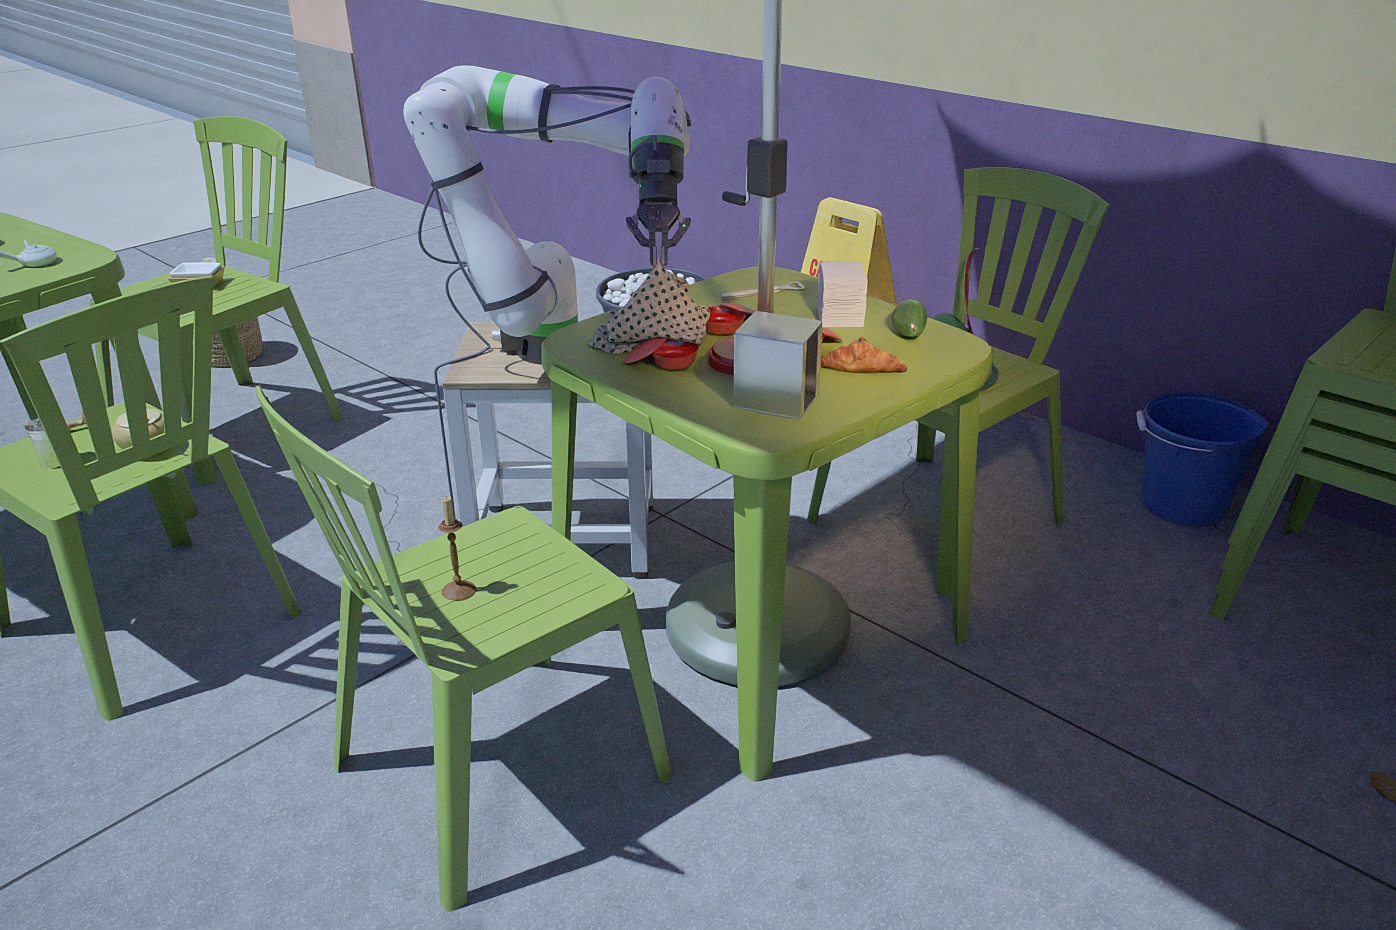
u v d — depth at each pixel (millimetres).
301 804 2215
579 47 4336
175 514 2930
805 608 2594
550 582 2074
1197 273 3062
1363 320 2561
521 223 4976
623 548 2952
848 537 2989
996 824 2159
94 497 2312
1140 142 3039
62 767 2308
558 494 2483
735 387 2046
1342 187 2758
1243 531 2567
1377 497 2389
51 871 2089
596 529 2777
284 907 2013
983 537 2985
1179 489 2977
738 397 2053
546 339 2333
